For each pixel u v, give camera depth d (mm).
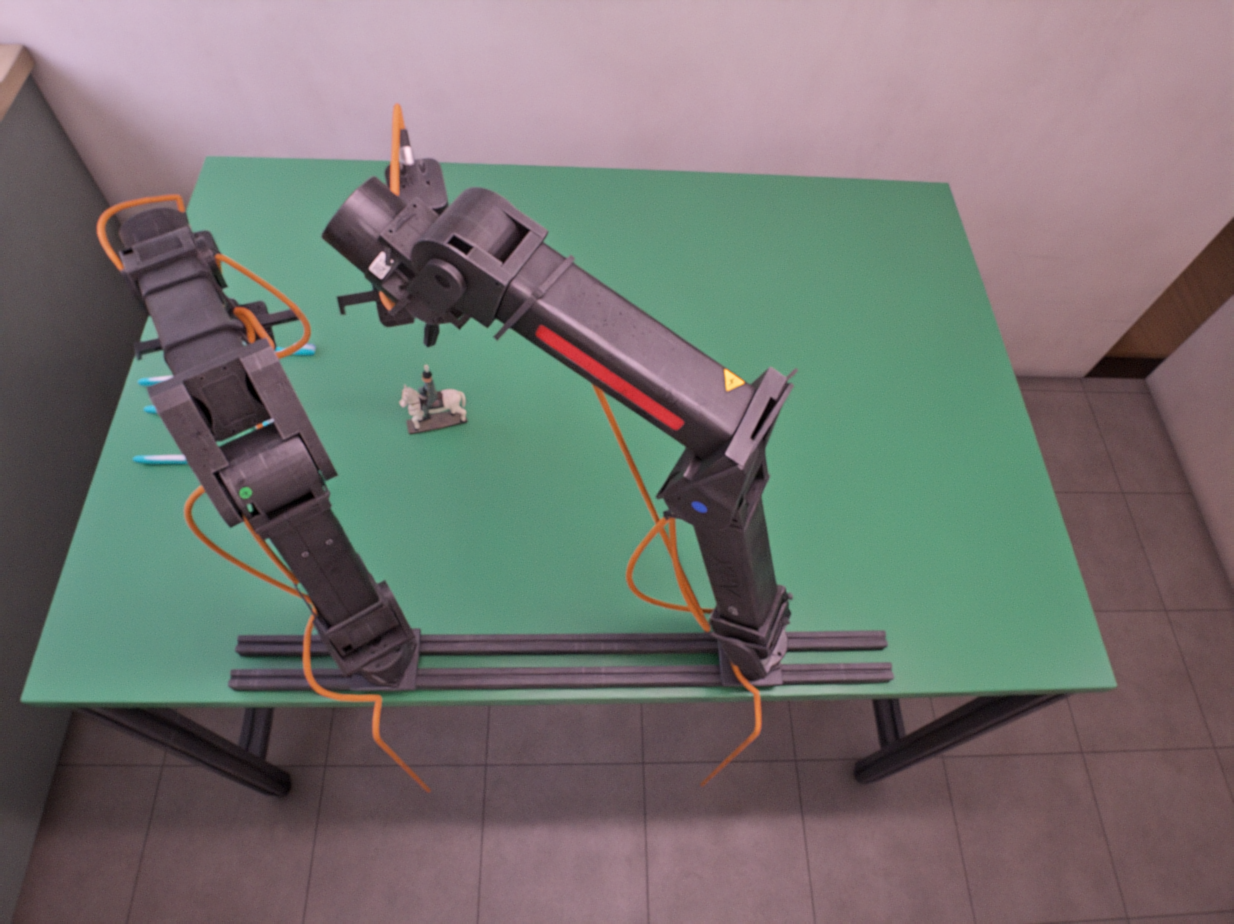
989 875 1629
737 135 1574
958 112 1537
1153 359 2428
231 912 1497
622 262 1260
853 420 1140
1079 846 1669
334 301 1179
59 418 1519
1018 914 1595
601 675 913
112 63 1397
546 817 1626
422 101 1489
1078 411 2259
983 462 1120
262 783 1459
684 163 1630
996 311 2057
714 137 1577
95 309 1631
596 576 992
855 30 1388
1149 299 2027
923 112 1536
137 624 918
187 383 540
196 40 1367
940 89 1492
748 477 587
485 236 540
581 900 1554
